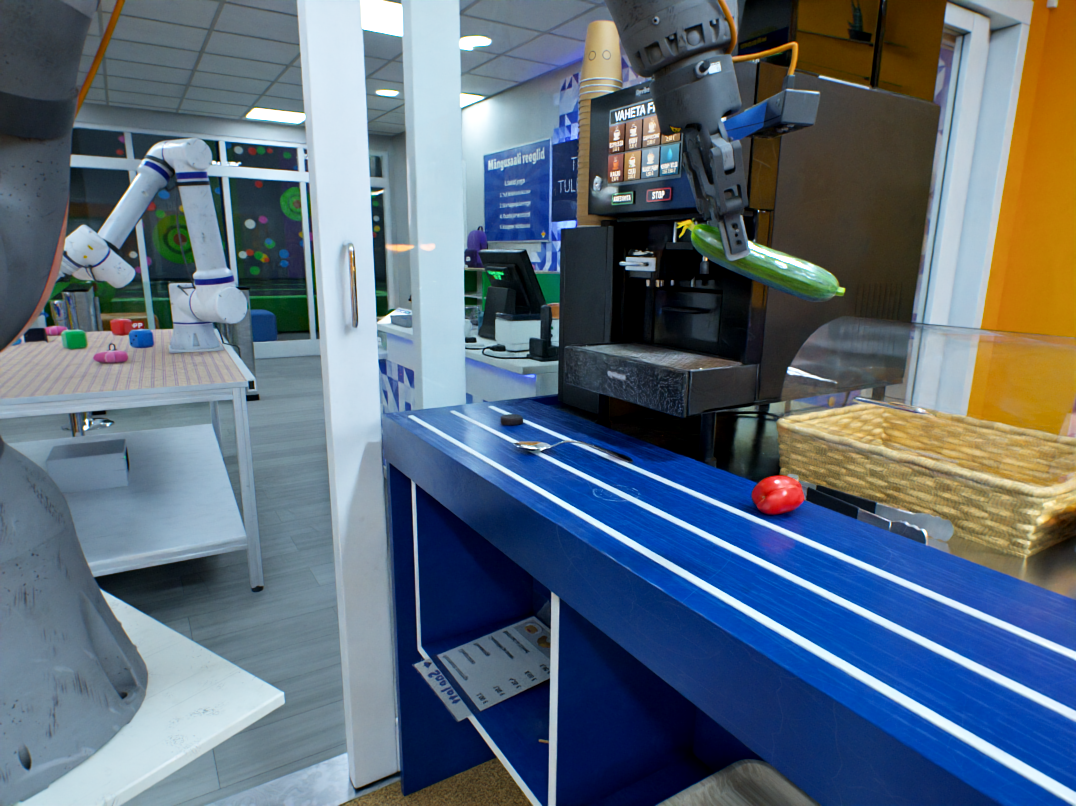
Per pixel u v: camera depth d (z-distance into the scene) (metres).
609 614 0.748
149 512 2.641
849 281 1.189
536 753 1.126
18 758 0.455
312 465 4.000
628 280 1.338
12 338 0.496
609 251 1.337
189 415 5.160
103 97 6.319
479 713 1.222
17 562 0.466
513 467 1.039
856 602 0.646
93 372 2.444
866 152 1.142
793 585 0.677
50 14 0.407
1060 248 2.507
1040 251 2.562
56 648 0.487
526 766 1.097
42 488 0.496
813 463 1.026
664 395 1.069
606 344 1.338
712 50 0.575
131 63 5.144
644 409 1.458
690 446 1.242
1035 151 2.540
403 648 1.490
